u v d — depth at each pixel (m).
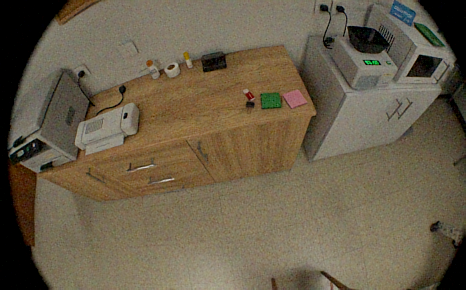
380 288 1.054
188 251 1.316
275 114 0.806
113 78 0.932
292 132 0.946
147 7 0.634
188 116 0.837
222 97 0.861
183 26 0.780
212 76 0.917
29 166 0.710
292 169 1.494
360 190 1.379
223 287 1.201
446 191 1.247
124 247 1.340
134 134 0.830
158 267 1.274
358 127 1.053
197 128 0.810
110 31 0.671
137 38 0.764
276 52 0.956
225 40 0.906
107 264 1.280
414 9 0.660
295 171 1.486
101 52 0.754
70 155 0.758
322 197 1.392
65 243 1.349
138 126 0.844
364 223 1.280
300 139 1.029
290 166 1.384
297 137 1.002
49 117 0.616
